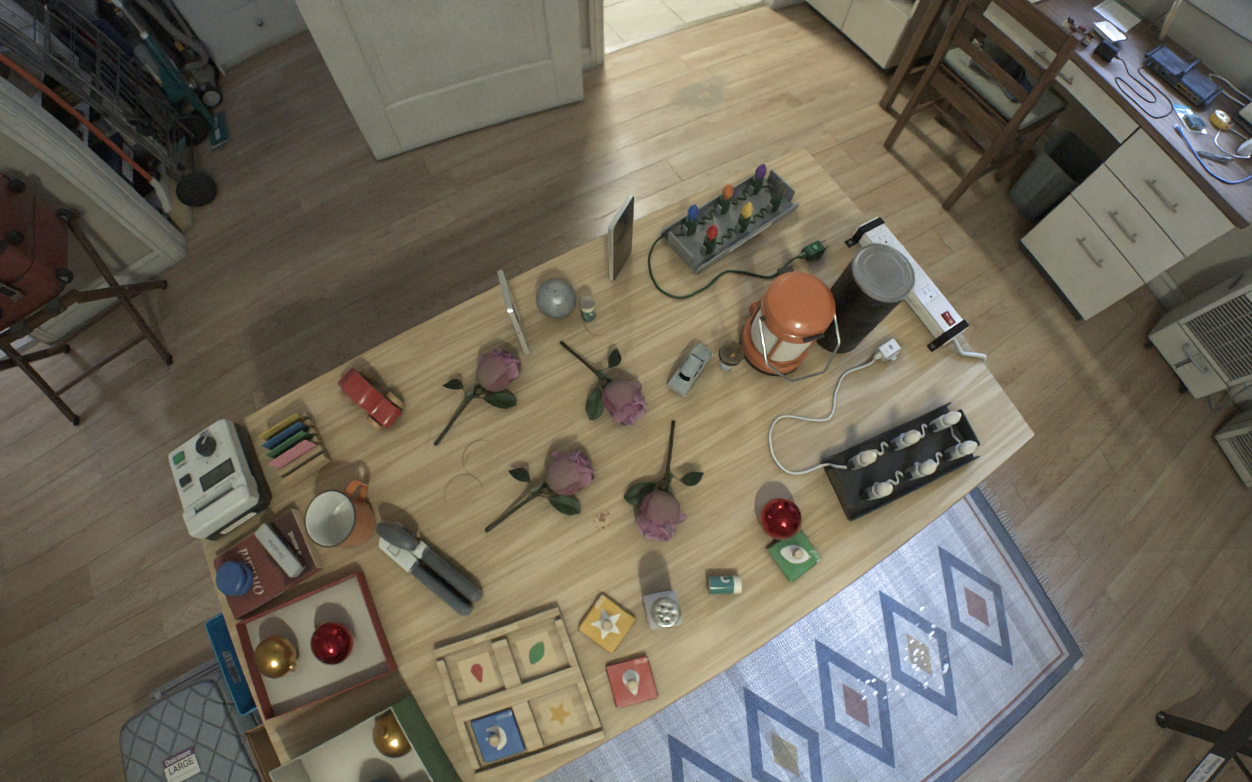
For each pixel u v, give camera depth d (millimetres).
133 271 1709
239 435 808
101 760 1185
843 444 863
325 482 818
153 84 1790
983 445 866
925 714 1329
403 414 864
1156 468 1602
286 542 760
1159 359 1764
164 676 1289
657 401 883
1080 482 1584
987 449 864
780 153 2039
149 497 1487
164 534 1448
